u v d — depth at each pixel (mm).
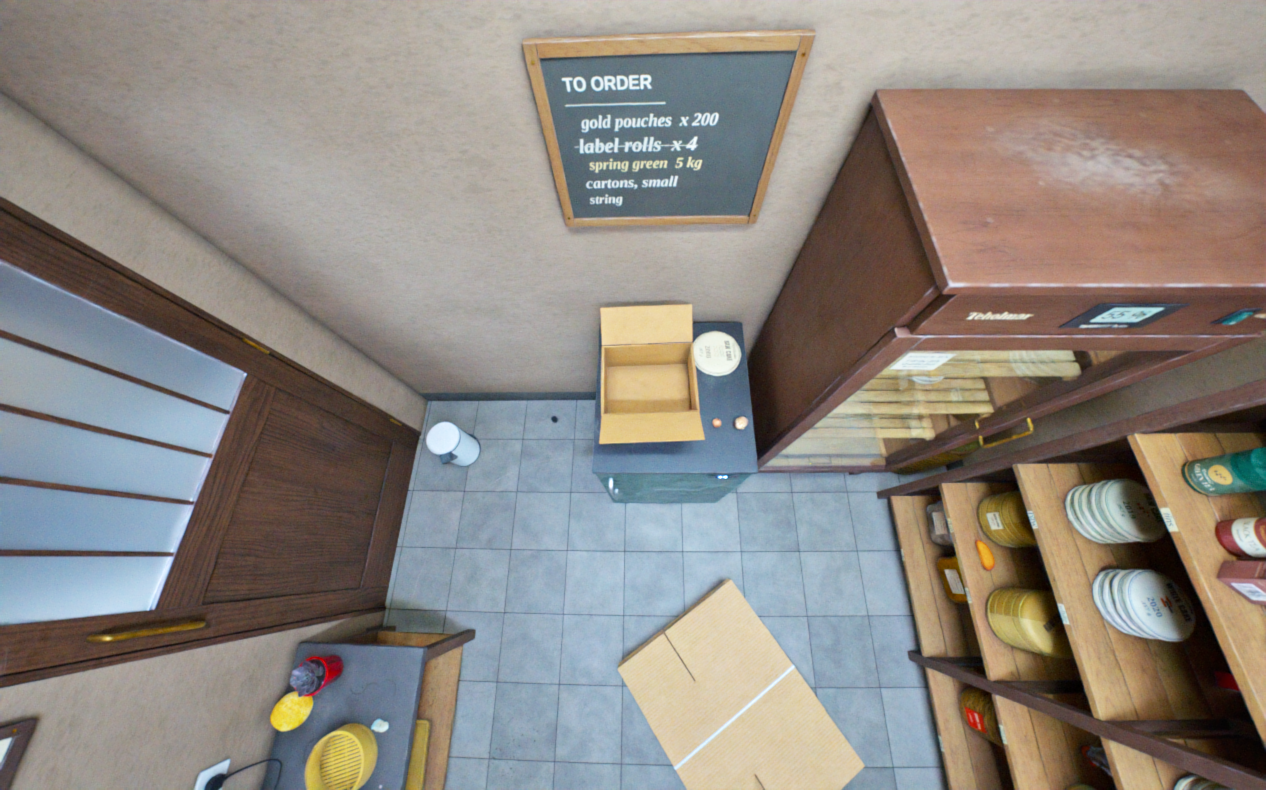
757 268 1232
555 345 1702
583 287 1332
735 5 629
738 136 818
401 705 1330
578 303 1417
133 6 623
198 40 669
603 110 772
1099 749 1189
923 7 623
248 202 996
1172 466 888
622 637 1840
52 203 812
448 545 2022
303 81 734
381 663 1380
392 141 849
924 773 1602
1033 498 1195
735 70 702
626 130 810
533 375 1988
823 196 976
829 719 1602
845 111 782
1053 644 1201
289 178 932
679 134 817
